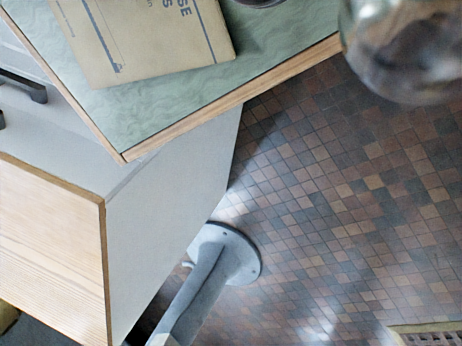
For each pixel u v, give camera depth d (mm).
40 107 991
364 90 1281
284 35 387
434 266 1526
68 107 1007
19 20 514
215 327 2365
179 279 2253
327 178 1511
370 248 1603
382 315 1771
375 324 1818
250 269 1913
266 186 1649
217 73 439
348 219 1572
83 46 486
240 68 424
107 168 868
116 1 435
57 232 910
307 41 382
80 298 1041
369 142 1368
